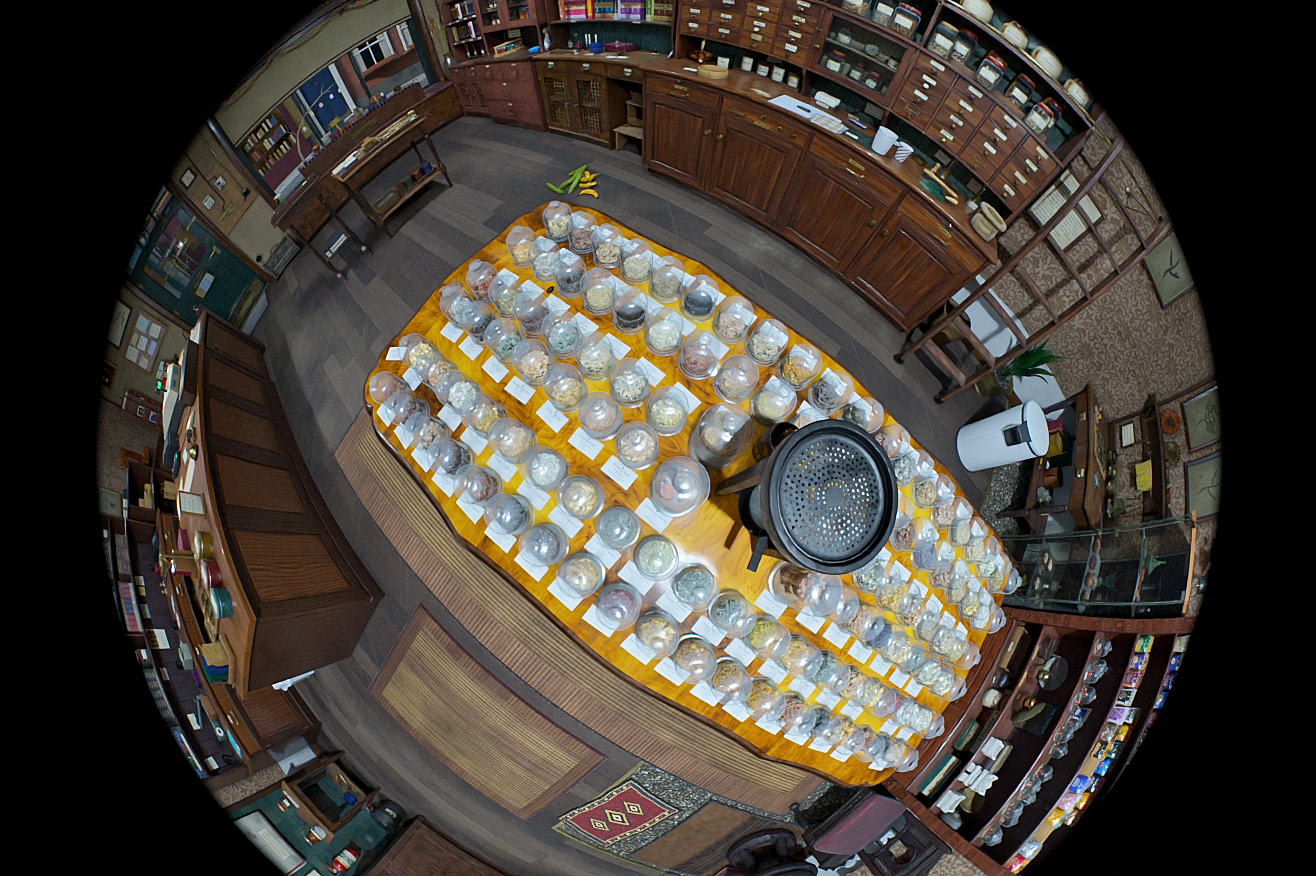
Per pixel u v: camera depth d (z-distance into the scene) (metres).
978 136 0.572
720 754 1.280
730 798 1.210
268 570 0.731
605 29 1.114
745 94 1.018
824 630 0.715
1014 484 1.621
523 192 1.907
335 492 1.458
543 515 0.750
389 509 1.458
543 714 1.303
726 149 1.441
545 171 1.962
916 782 0.851
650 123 1.499
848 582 0.740
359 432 1.529
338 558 1.245
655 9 0.839
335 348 1.637
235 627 0.447
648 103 1.350
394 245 1.815
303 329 1.670
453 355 0.819
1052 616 0.782
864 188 1.147
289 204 0.846
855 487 0.419
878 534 0.399
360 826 0.652
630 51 1.229
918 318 1.541
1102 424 0.897
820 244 1.648
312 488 1.398
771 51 0.844
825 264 1.745
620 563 0.736
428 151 2.113
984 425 1.410
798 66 0.951
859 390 0.839
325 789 0.708
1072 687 0.470
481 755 1.212
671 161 1.732
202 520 0.504
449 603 1.387
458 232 1.825
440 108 1.947
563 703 1.318
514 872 0.951
